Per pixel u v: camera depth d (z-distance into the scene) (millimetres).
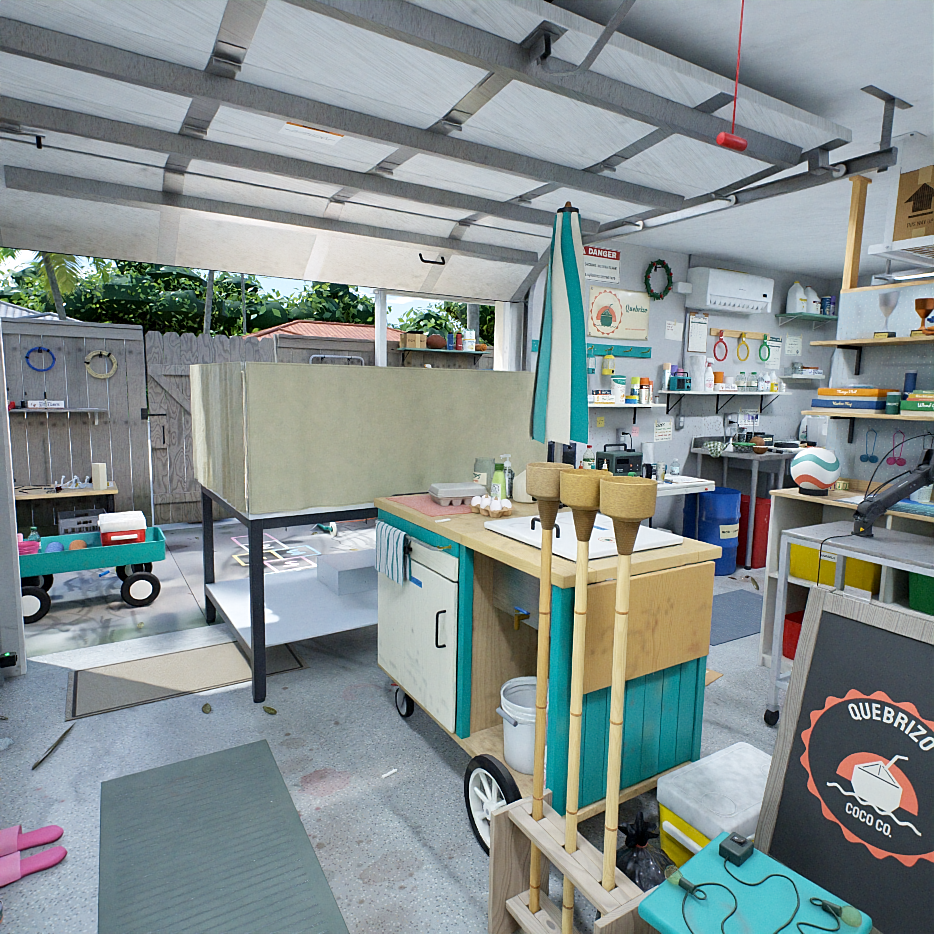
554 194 2835
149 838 1917
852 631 1511
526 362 4197
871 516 2440
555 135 2194
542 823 1495
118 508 5569
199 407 3270
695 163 2467
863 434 3146
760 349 5514
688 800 1698
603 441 4730
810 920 1115
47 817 2011
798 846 1522
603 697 1736
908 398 2786
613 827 1289
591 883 1320
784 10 1772
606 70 1823
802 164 2962
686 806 1696
